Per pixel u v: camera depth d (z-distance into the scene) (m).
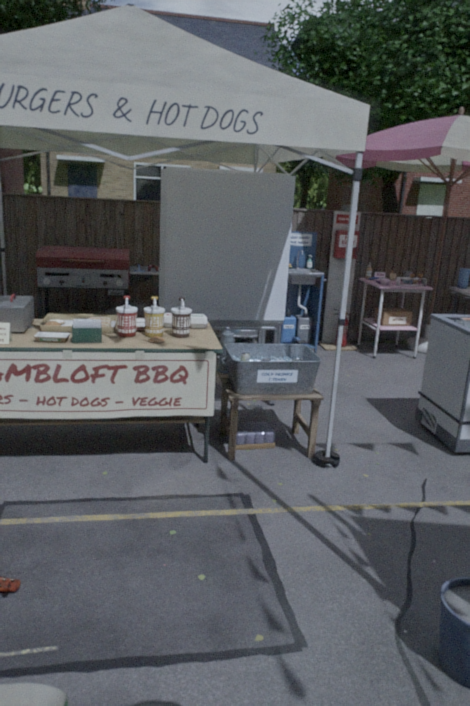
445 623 2.189
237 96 3.139
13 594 2.514
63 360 3.391
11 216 6.082
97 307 6.480
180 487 3.469
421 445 4.252
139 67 3.484
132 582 2.628
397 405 5.034
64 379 3.421
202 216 4.303
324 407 4.888
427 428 4.571
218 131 3.170
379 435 4.385
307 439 4.240
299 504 3.358
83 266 5.566
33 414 3.446
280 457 3.930
